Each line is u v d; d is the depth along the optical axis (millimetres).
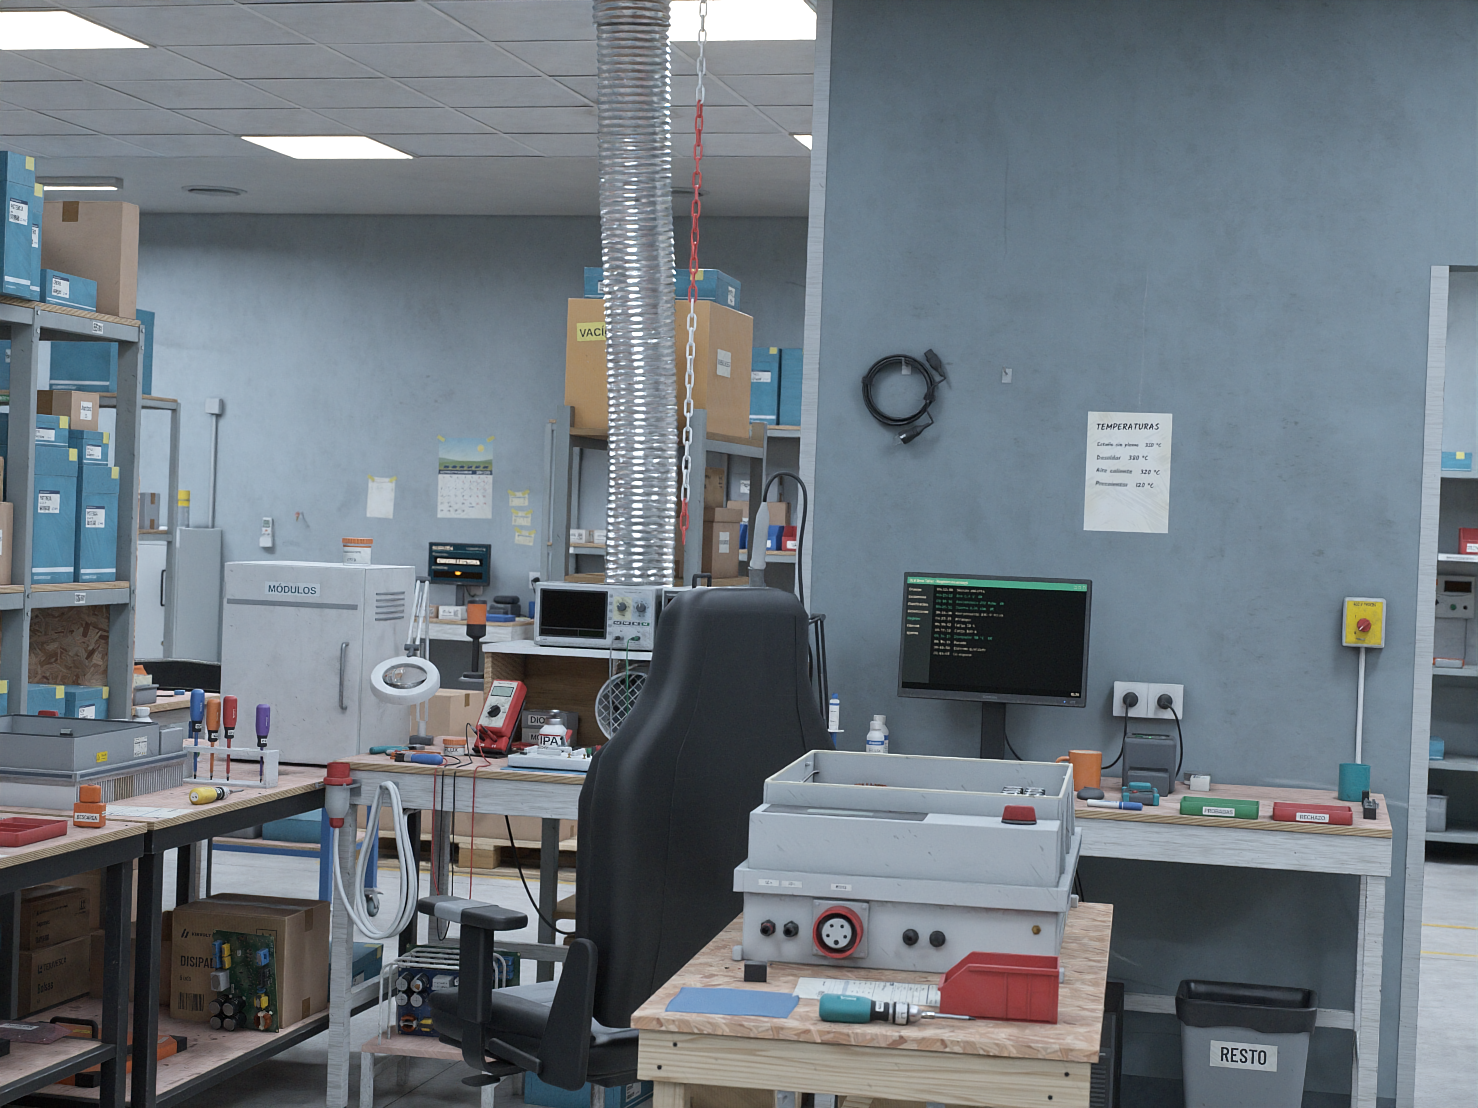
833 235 6081
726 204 11508
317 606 5882
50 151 10573
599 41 6116
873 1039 3081
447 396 12326
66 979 5997
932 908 3501
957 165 6003
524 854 9773
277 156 10474
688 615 4172
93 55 8216
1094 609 5928
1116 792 5565
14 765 4969
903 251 6038
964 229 6000
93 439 6042
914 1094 3080
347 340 12457
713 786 4239
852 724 6077
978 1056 3066
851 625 6076
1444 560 10672
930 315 6022
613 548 6248
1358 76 5766
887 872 3514
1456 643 11091
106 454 6130
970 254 5997
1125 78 5901
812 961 3533
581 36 7577
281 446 12551
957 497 6009
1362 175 5766
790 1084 3108
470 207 11990
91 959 5891
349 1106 5706
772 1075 3112
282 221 12541
